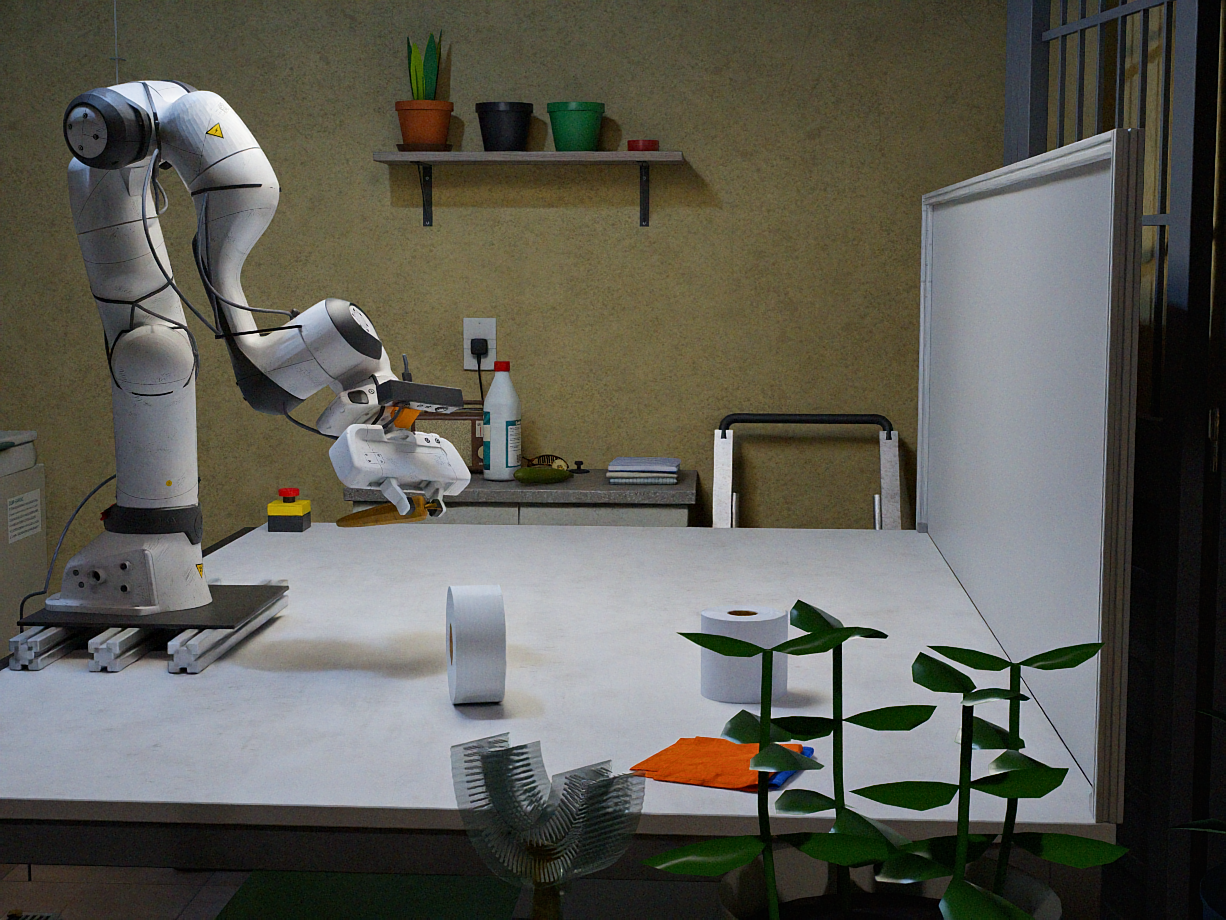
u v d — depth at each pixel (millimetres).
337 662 2417
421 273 4283
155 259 2276
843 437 4268
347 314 2374
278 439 4342
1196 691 2701
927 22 4161
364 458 2334
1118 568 1712
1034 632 2239
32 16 4271
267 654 2464
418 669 2377
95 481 4377
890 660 2435
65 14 4267
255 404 2388
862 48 4175
